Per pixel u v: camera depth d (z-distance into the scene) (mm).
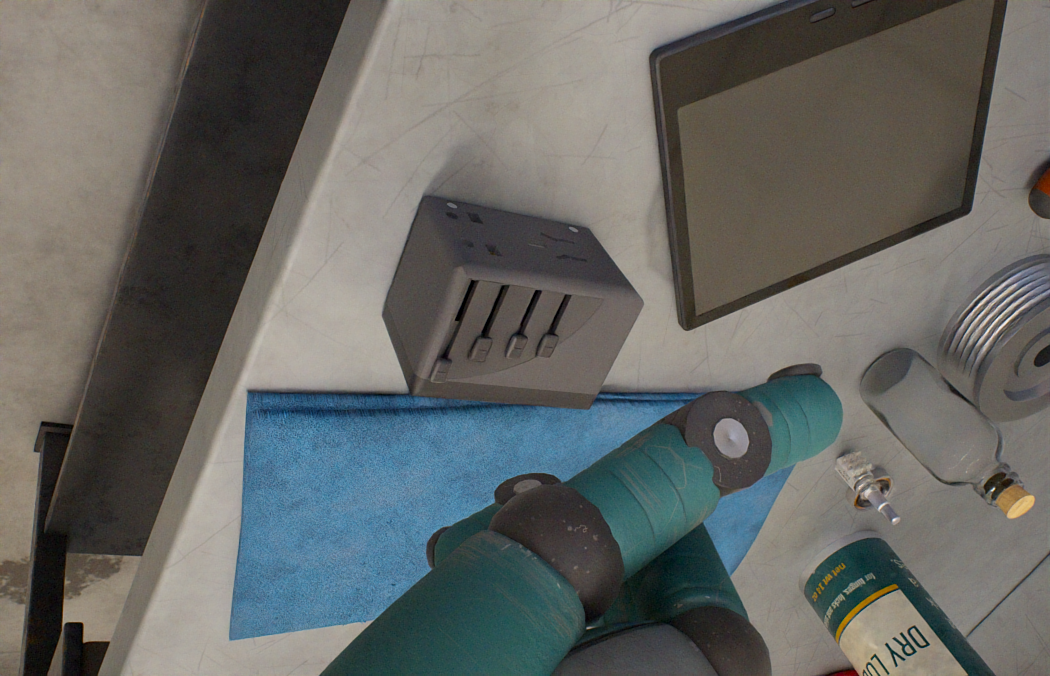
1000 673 740
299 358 351
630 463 142
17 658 1658
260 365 347
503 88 312
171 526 394
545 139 331
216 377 375
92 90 1119
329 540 403
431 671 113
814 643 673
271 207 1055
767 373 459
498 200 339
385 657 115
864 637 551
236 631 421
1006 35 379
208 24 911
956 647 528
